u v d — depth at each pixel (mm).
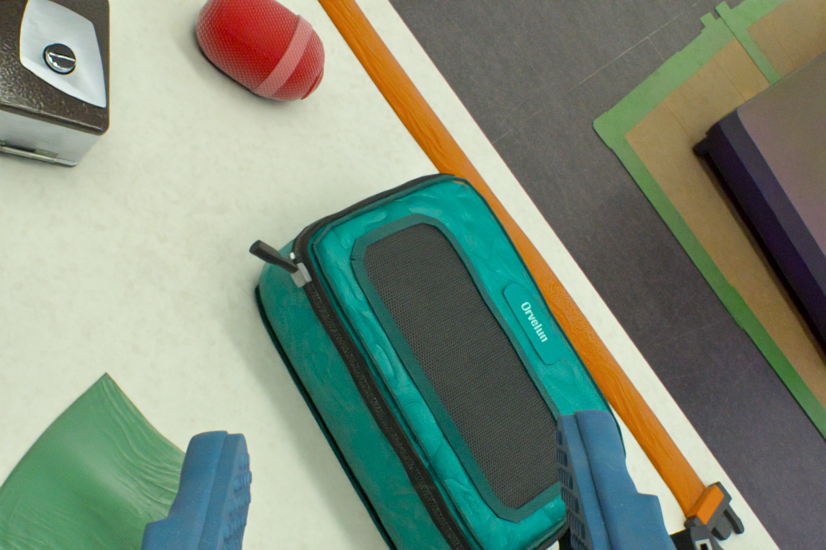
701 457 1100
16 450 747
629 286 2037
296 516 841
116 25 917
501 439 843
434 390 830
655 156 2218
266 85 942
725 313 2157
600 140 2147
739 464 2020
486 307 889
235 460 256
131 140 884
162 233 868
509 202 1087
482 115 1995
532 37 2152
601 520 229
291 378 883
